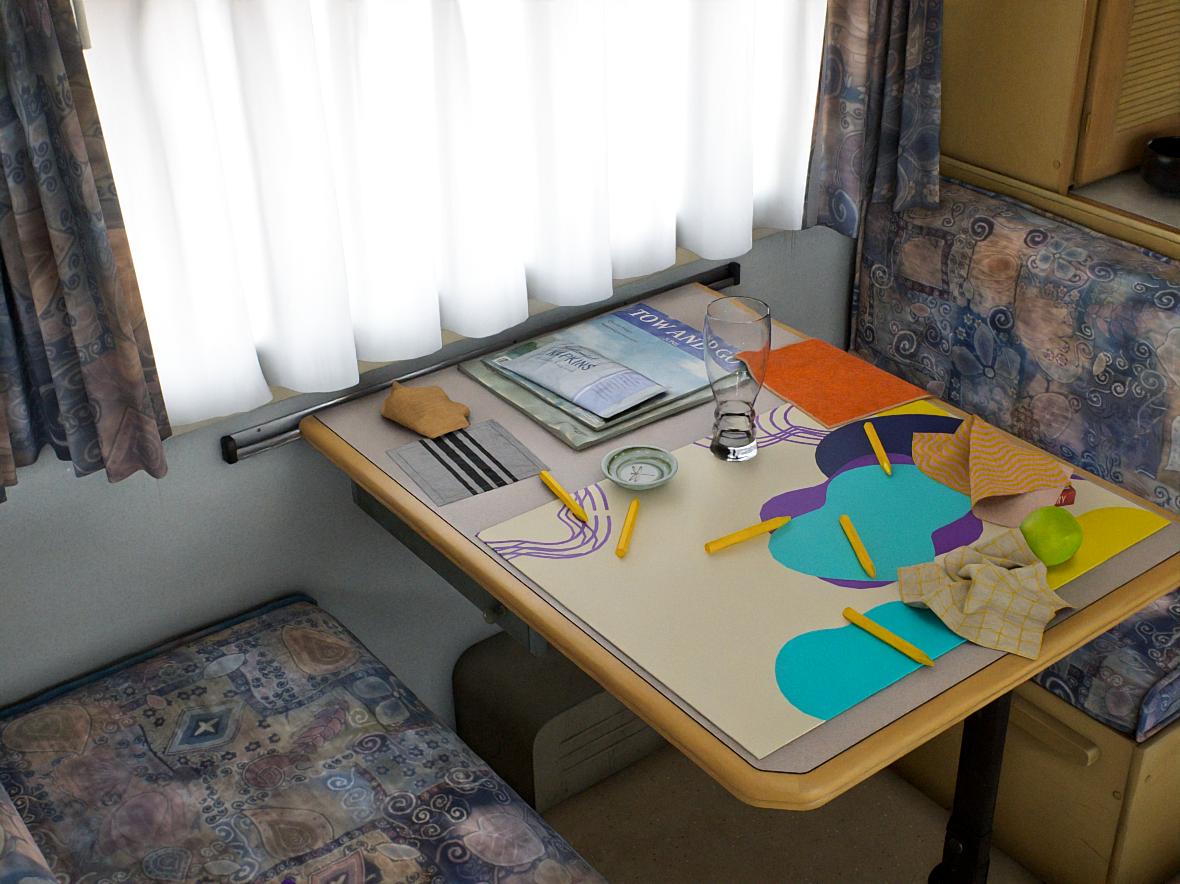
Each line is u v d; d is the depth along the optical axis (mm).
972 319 2442
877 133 2463
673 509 1826
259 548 2120
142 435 1760
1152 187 2416
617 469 1891
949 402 2545
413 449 1968
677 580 1699
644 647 1595
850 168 2323
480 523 1814
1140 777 2003
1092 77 2310
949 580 1665
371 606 2290
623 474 1883
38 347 1730
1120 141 2401
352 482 2099
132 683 1981
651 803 2381
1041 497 1792
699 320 2285
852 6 2228
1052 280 2287
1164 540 1749
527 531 1792
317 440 2016
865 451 1934
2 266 1698
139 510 1978
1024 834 2222
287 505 2120
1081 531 1680
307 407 2075
